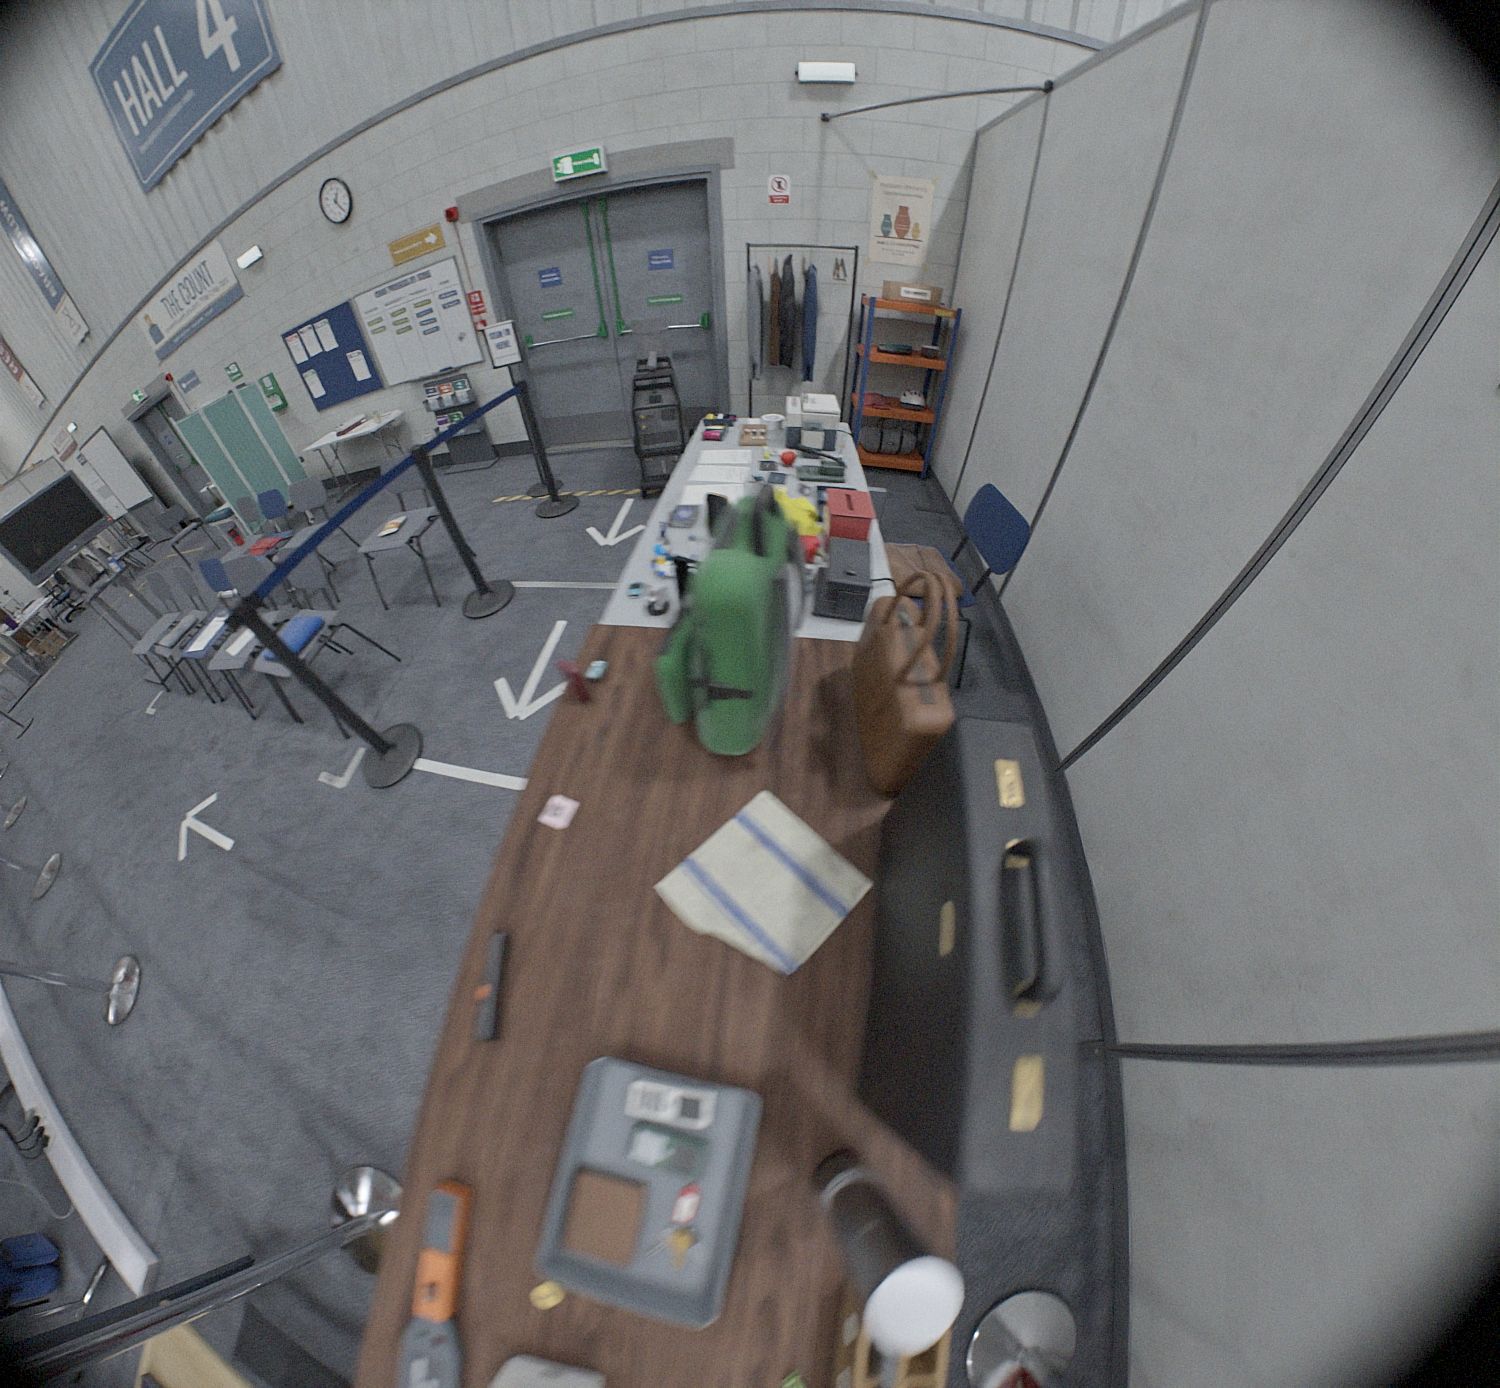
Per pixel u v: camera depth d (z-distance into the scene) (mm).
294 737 1734
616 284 2645
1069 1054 209
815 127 1570
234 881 1230
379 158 1626
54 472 3457
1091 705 1251
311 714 1829
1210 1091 459
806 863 624
